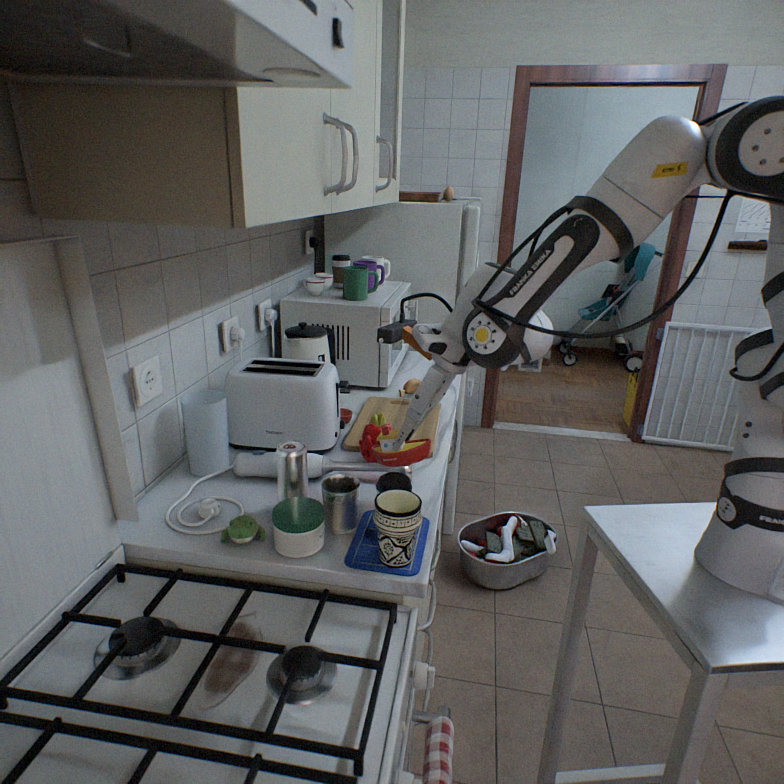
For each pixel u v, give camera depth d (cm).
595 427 378.1
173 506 110.1
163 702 75.7
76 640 85.2
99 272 97.2
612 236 77.5
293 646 85.1
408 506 96.8
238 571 97.4
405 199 204.4
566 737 165.4
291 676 74.8
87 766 67.6
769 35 277.0
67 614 84.2
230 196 75.3
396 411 155.9
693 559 94.2
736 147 66.6
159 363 117.7
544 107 435.9
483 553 225.9
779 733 169.8
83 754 68.9
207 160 73.9
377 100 150.5
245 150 74.1
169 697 76.4
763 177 66.7
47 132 76.3
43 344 79.9
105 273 98.8
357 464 121.3
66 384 84.4
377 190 158.6
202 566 98.4
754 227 305.7
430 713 91.0
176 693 77.0
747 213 304.0
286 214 90.9
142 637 82.7
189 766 67.8
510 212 323.3
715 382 337.2
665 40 284.3
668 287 322.8
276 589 91.7
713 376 336.2
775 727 171.6
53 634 82.0
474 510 277.0
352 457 132.6
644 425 348.7
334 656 78.1
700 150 73.4
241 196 74.9
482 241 332.1
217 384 144.8
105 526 94.5
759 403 85.2
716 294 320.4
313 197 103.9
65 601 86.1
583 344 542.4
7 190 77.7
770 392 79.3
